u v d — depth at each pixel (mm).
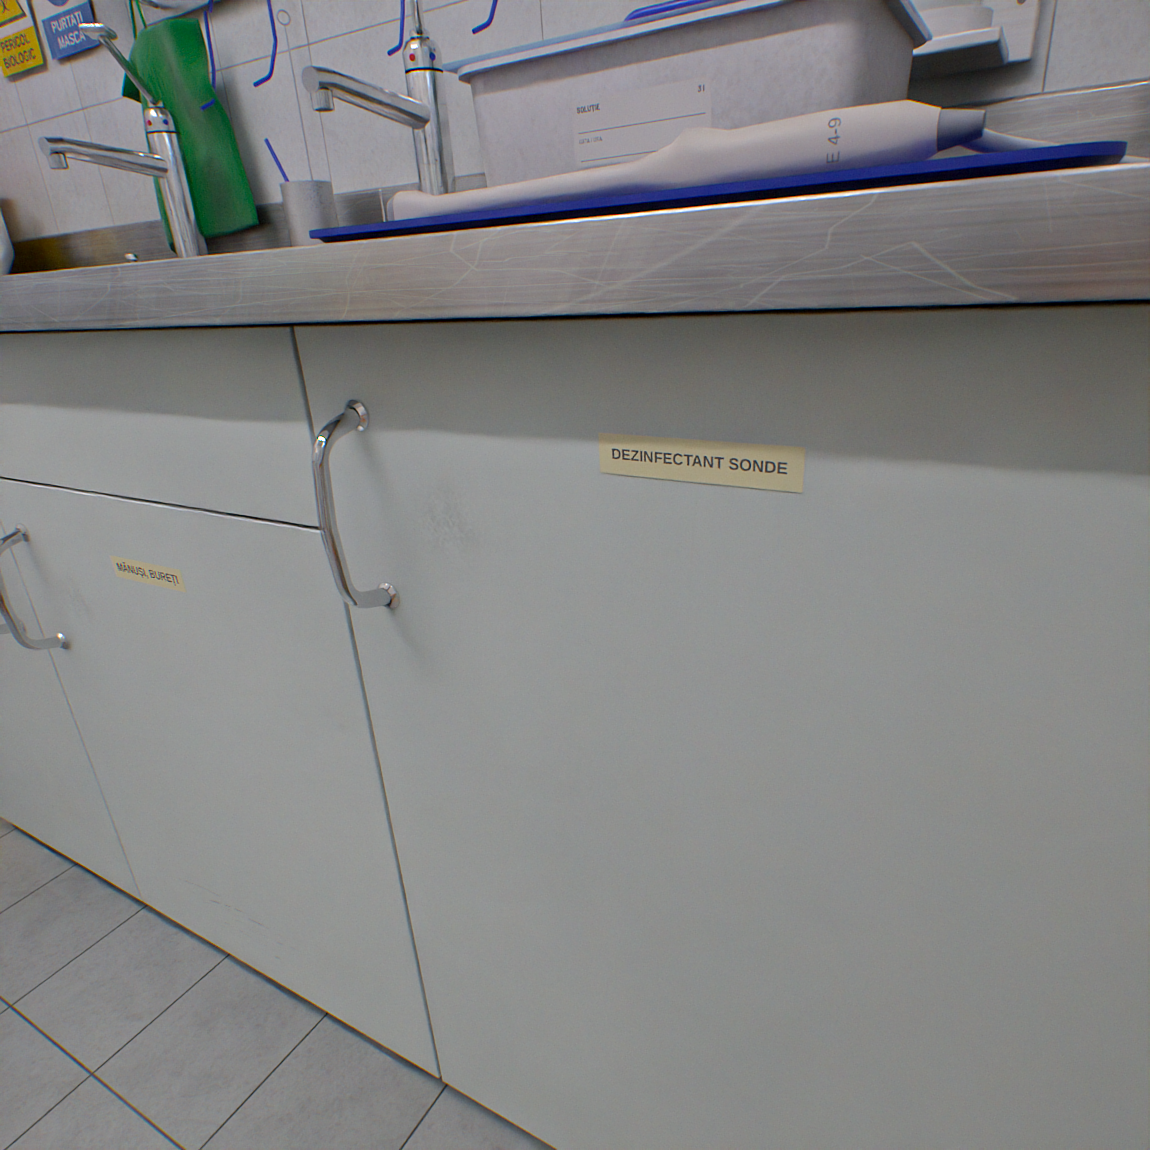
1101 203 240
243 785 751
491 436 440
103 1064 935
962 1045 428
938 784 378
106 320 526
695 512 392
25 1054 954
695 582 407
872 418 332
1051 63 702
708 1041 537
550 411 414
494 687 516
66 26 1315
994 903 387
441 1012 716
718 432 370
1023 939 386
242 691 686
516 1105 708
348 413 477
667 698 445
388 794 628
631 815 495
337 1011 832
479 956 647
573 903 558
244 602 632
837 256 283
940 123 317
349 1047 936
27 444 721
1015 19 692
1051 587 320
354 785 649
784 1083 514
